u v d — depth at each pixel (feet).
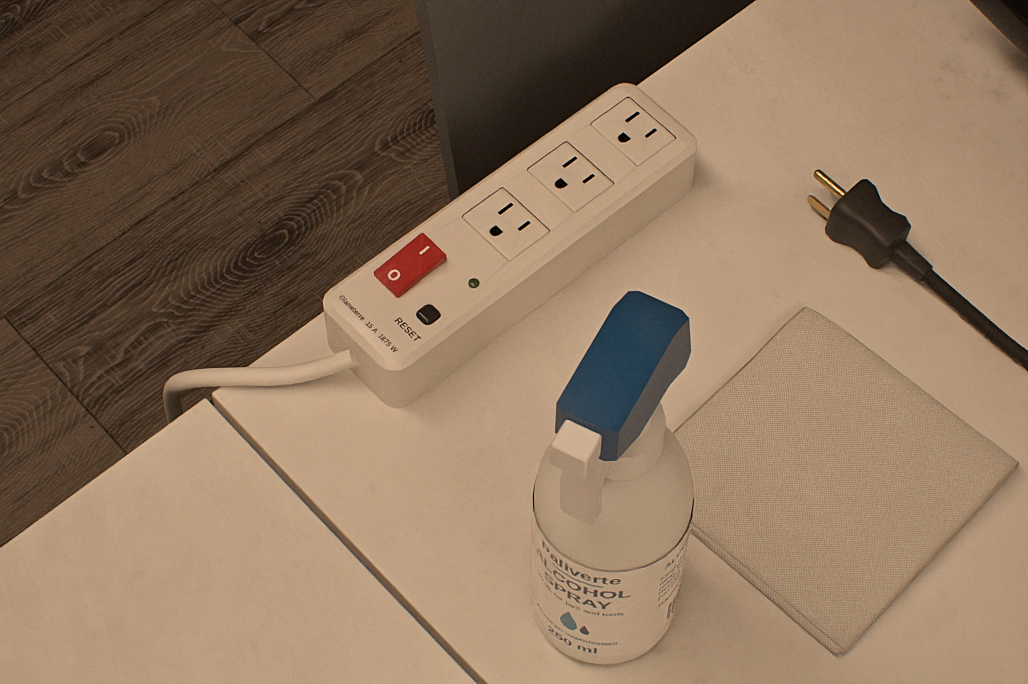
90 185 6.380
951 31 3.608
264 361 3.249
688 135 3.335
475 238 3.229
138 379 6.035
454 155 3.641
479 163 3.728
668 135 3.335
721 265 3.353
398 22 6.720
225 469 3.153
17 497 5.834
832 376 3.221
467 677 2.989
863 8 3.630
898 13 3.626
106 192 6.367
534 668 2.998
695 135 3.483
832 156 3.466
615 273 3.342
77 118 6.509
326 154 6.450
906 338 3.289
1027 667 3.007
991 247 3.379
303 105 6.545
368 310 3.160
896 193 3.430
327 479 3.147
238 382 3.202
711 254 3.363
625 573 2.728
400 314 3.157
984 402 3.232
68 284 6.196
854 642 3.017
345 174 6.413
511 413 3.210
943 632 3.034
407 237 3.228
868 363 3.227
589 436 2.408
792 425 3.183
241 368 3.205
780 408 3.198
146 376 6.040
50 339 6.098
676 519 2.696
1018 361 3.246
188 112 6.526
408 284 3.170
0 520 5.796
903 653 3.017
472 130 3.658
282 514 3.116
